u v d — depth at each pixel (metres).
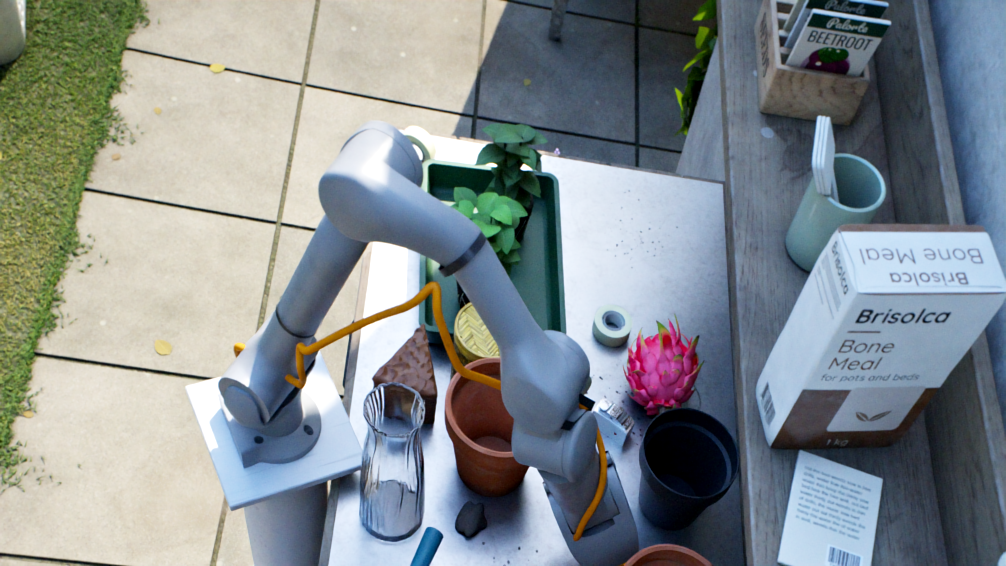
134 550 2.142
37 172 2.522
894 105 1.101
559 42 3.051
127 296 2.415
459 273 0.895
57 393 2.274
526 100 2.924
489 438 1.352
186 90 2.724
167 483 2.221
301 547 1.420
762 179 1.063
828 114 1.106
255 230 2.563
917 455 0.936
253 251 2.533
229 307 2.449
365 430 1.336
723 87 1.127
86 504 2.170
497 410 1.320
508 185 1.397
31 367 2.292
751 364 0.952
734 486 1.391
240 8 2.888
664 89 3.037
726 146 1.088
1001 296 0.778
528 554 1.294
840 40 1.033
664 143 2.939
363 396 1.358
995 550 0.818
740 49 1.145
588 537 1.176
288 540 1.395
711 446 1.318
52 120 2.605
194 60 2.775
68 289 2.397
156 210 2.538
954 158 1.042
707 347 1.492
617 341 1.456
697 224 1.597
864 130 1.119
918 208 1.016
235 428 1.230
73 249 2.441
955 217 0.953
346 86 2.830
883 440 0.923
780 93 1.086
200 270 2.482
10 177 2.507
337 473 1.260
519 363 0.938
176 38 2.798
